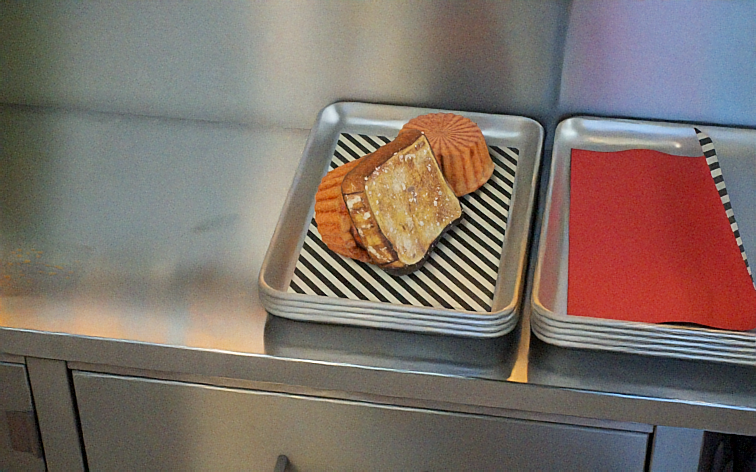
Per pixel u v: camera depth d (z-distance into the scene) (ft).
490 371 4.657
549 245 4.892
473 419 4.763
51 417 5.067
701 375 4.633
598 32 5.240
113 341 4.792
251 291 4.961
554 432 4.739
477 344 4.752
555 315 4.587
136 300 4.932
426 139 4.938
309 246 5.009
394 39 5.390
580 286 4.800
